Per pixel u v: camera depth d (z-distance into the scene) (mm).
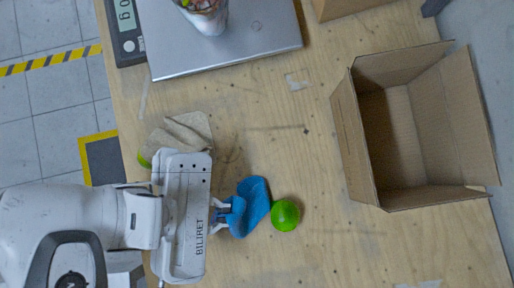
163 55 678
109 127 1629
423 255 673
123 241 453
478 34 620
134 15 701
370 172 482
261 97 715
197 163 548
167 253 501
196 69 672
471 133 512
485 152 489
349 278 675
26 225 391
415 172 683
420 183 681
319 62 716
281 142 705
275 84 716
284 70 718
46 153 1631
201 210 547
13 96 1664
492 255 667
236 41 674
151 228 429
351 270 676
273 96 714
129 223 449
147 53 680
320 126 704
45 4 1700
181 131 699
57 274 378
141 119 722
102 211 442
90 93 1648
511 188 628
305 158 700
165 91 725
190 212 536
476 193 493
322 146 700
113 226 446
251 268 684
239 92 718
